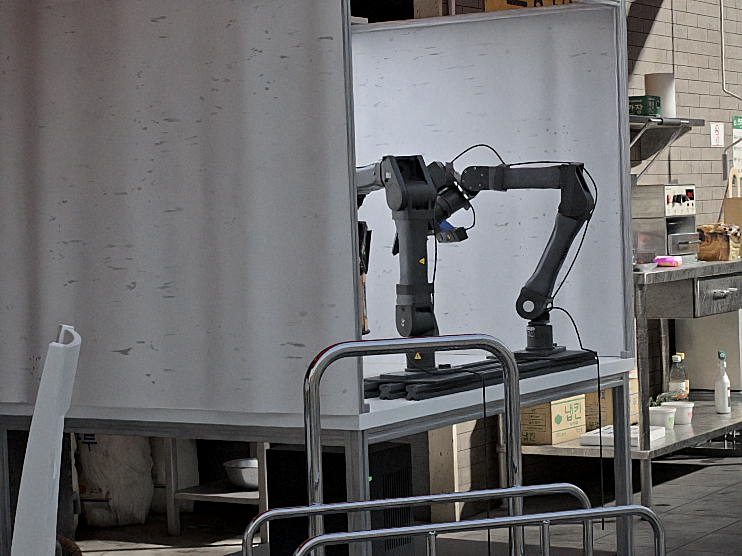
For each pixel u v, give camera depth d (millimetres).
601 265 4587
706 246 7066
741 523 6169
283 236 3560
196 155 3668
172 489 6293
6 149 3933
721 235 7008
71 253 3853
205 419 3697
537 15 4640
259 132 3567
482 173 4311
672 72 8055
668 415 6811
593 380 4363
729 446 8056
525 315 4288
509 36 4692
